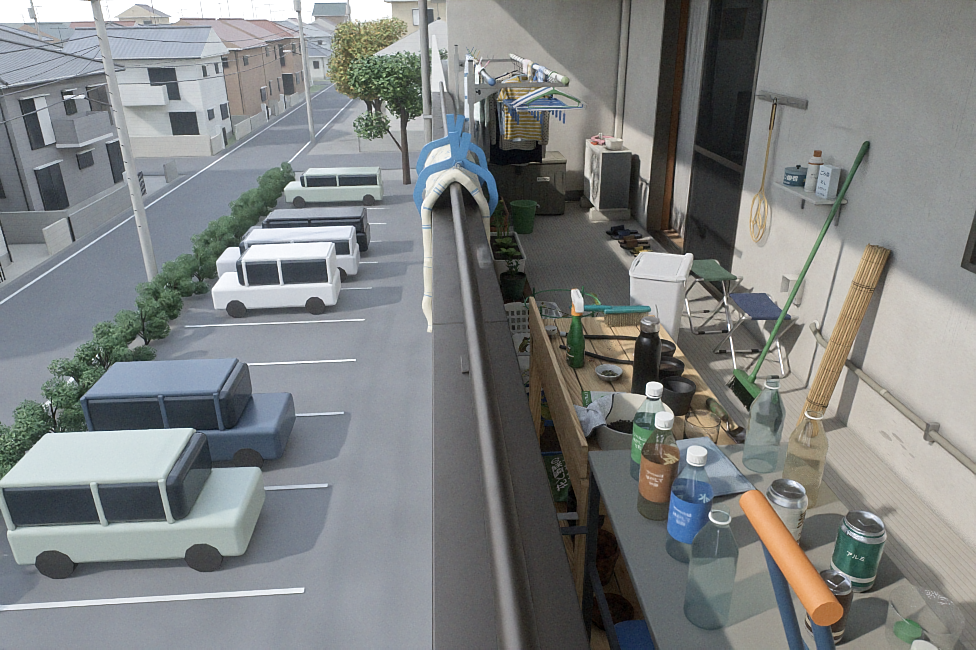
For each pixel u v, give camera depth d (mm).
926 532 2649
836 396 3407
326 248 20501
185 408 12748
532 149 5633
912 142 2794
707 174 5005
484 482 952
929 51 2678
